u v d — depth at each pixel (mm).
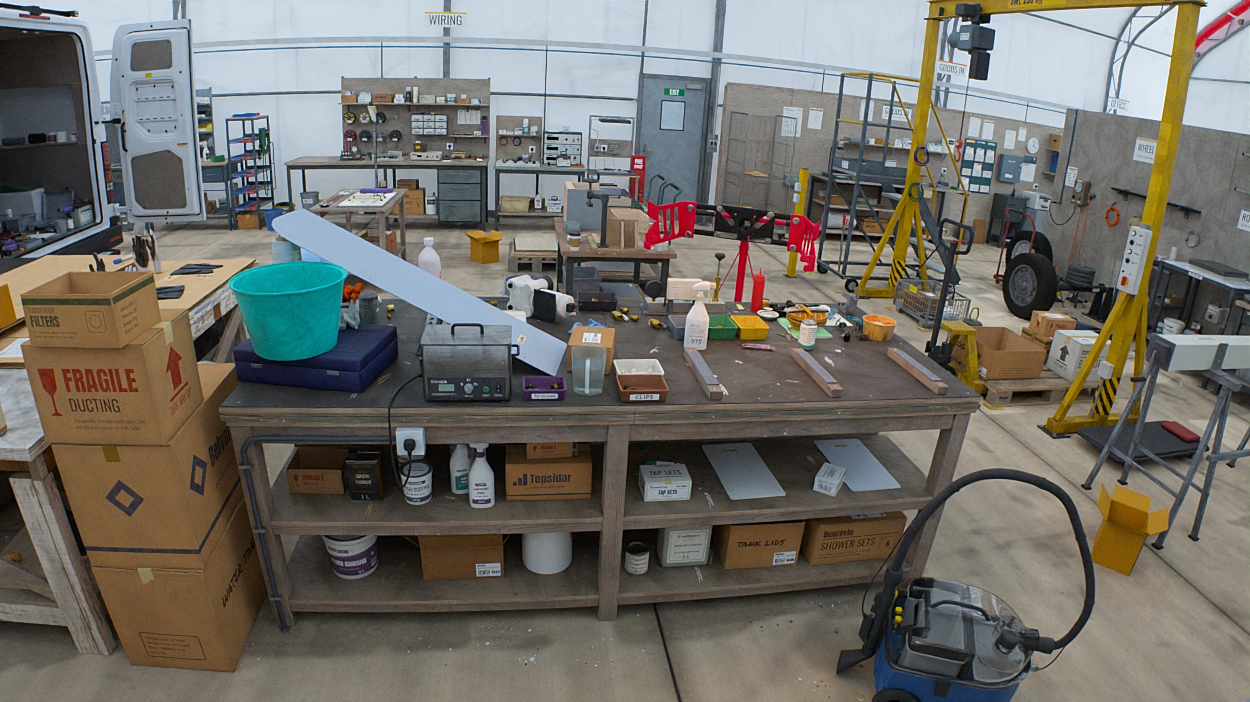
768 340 2744
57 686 1807
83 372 1586
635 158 9268
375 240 6440
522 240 7355
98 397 1619
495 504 2311
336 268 2148
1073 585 2667
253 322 1913
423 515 2217
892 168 6621
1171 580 2654
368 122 8569
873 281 7521
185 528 1815
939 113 9697
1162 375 5251
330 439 2012
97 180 5646
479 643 2301
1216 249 5445
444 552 2374
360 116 8471
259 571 2354
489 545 2394
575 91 9228
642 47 8819
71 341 1528
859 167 6552
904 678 1949
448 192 8471
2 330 2273
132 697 1840
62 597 1865
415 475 2234
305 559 2440
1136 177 6434
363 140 8582
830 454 2767
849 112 9501
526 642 2325
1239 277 4915
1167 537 2980
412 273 2417
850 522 2570
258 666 2069
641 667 2249
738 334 2746
